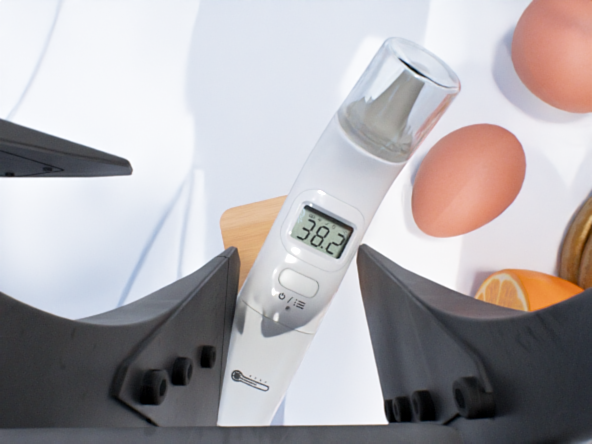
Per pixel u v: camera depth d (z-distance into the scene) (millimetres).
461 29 265
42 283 340
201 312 96
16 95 347
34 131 99
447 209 220
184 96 310
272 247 137
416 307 81
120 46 323
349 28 282
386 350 110
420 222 240
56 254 337
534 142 255
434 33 269
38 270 341
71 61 334
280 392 138
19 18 346
